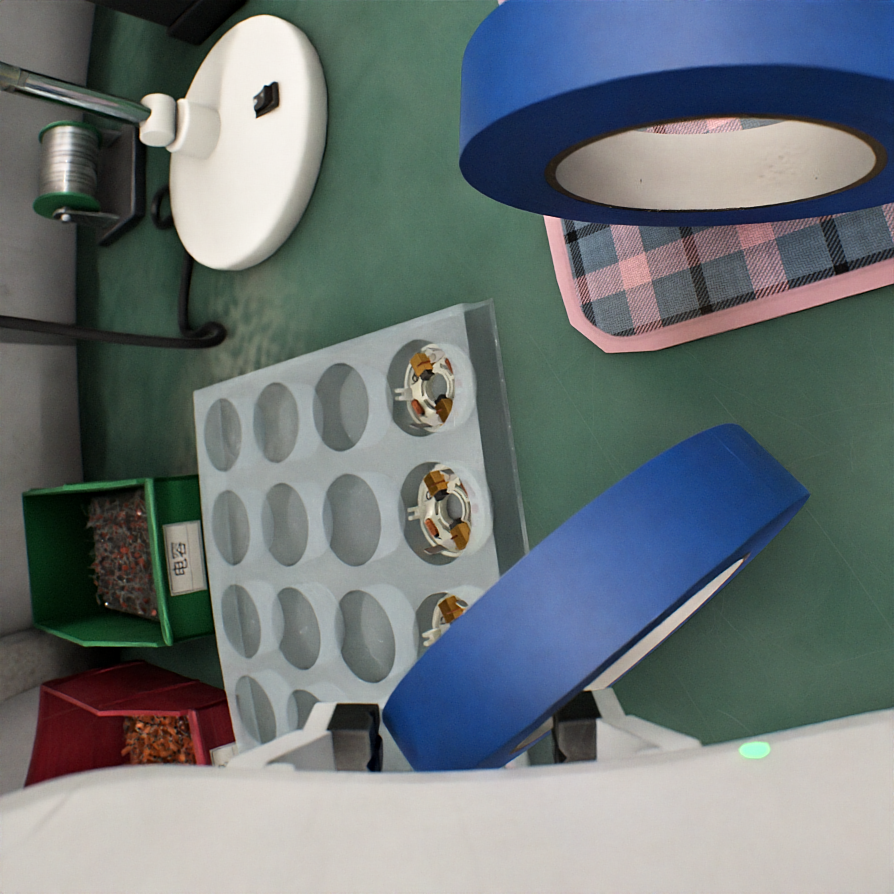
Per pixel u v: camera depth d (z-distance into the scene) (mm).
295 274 376
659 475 135
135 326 502
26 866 86
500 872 75
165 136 362
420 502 294
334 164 360
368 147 343
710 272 224
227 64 397
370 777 100
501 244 285
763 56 101
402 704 136
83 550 490
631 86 112
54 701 429
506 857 78
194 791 92
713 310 223
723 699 213
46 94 305
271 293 389
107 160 539
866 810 83
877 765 91
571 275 258
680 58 104
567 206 198
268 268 393
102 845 85
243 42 393
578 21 114
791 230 209
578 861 77
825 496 199
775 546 208
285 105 360
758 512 134
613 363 248
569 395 259
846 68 100
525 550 266
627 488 132
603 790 93
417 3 328
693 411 228
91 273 571
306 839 82
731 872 74
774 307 210
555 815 87
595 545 125
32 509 465
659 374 236
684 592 119
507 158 153
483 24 137
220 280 426
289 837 82
